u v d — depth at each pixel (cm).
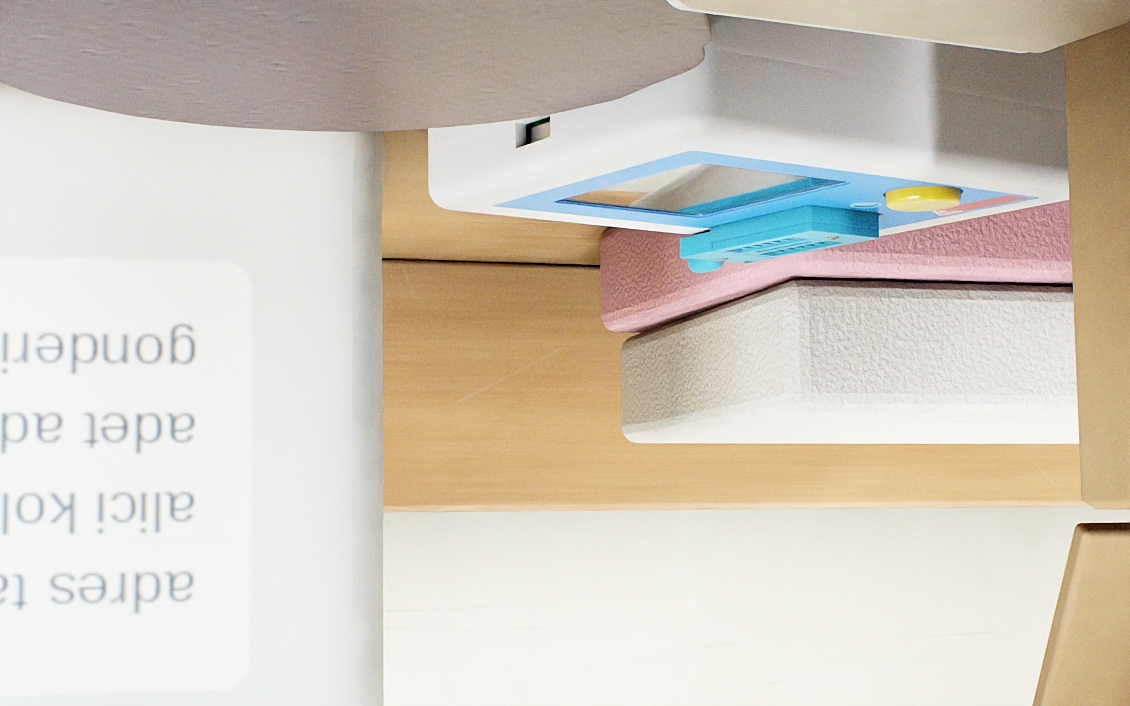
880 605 58.5
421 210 44.6
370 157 32.7
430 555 54.3
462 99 25.2
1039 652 60.0
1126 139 22.3
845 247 36.5
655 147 25.8
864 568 58.4
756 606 57.2
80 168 31.5
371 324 32.5
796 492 54.9
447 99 25.2
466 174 29.2
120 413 31.3
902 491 56.0
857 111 26.7
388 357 51.7
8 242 31.1
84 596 30.8
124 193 31.6
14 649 30.5
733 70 25.4
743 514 57.4
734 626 56.9
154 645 31.0
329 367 32.0
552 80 24.3
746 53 25.6
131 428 31.3
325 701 31.5
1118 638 23.9
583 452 53.1
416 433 51.7
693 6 17.1
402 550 54.1
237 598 31.4
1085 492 23.0
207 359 31.7
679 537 56.7
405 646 53.9
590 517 55.9
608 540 56.0
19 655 30.5
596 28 21.8
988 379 37.6
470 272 52.6
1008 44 18.6
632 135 25.7
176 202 31.8
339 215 32.4
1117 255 22.4
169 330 31.6
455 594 54.4
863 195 29.7
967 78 28.1
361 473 32.1
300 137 32.2
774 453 54.8
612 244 46.0
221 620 31.3
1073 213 23.4
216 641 31.3
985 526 59.8
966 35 18.2
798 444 55.1
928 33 18.1
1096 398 22.8
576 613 55.5
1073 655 23.9
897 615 58.6
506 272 52.9
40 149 31.3
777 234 31.3
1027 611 60.0
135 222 31.7
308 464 31.8
